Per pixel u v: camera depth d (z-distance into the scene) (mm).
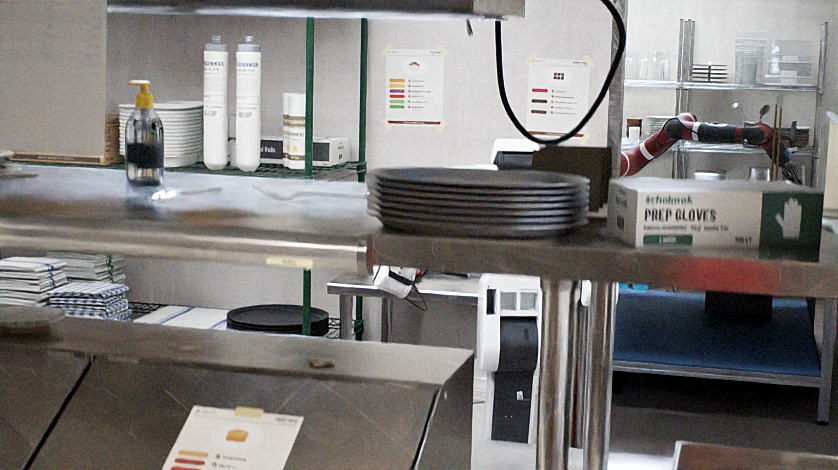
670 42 9280
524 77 4648
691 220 1582
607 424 2116
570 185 1626
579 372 4651
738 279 1520
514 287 3628
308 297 4257
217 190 2048
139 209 1803
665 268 1540
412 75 4746
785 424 5974
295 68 4856
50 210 1770
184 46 4955
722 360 6170
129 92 5037
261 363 1983
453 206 1615
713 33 9198
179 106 4543
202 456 1832
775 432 5845
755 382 6679
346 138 4745
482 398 4238
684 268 1534
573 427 4688
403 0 1728
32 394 1970
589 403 2113
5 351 2055
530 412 3730
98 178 2174
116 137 4475
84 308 4510
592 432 2114
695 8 9206
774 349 6424
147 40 4989
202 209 1820
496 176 1782
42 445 1899
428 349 2102
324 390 1912
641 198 1569
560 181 1729
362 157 4756
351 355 2048
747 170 9268
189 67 4961
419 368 1978
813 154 8601
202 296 5077
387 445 1812
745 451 1819
